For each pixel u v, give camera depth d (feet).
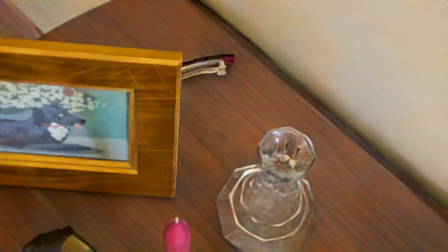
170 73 2.048
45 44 2.026
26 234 2.429
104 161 2.395
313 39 2.666
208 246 2.449
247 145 2.619
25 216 2.456
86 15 2.817
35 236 2.423
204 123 2.647
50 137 2.330
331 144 2.641
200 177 2.555
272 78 2.746
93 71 2.056
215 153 2.598
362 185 2.579
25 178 2.447
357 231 2.504
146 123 2.215
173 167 2.371
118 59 2.019
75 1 4.239
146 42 2.781
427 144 2.570
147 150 2.312
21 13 5.167
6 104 2.221
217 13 3.073
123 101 2.190
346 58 2.590
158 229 2.464
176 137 2.265
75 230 2.445
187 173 2.558
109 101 2.193
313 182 2.573
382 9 2.271
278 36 2.833
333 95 2.819
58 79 2.088
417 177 2.760
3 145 2.370
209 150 2.602
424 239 2.506
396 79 2.455
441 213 2.640
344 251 2.470
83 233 2.442
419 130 2.550
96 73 2.062
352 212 2.533
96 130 2.296
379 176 2.598
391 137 2.711
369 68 2.528
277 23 2.776
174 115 2.179
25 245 2.352
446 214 2.641
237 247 2.454
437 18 2.117
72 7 4.343
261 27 2.883
